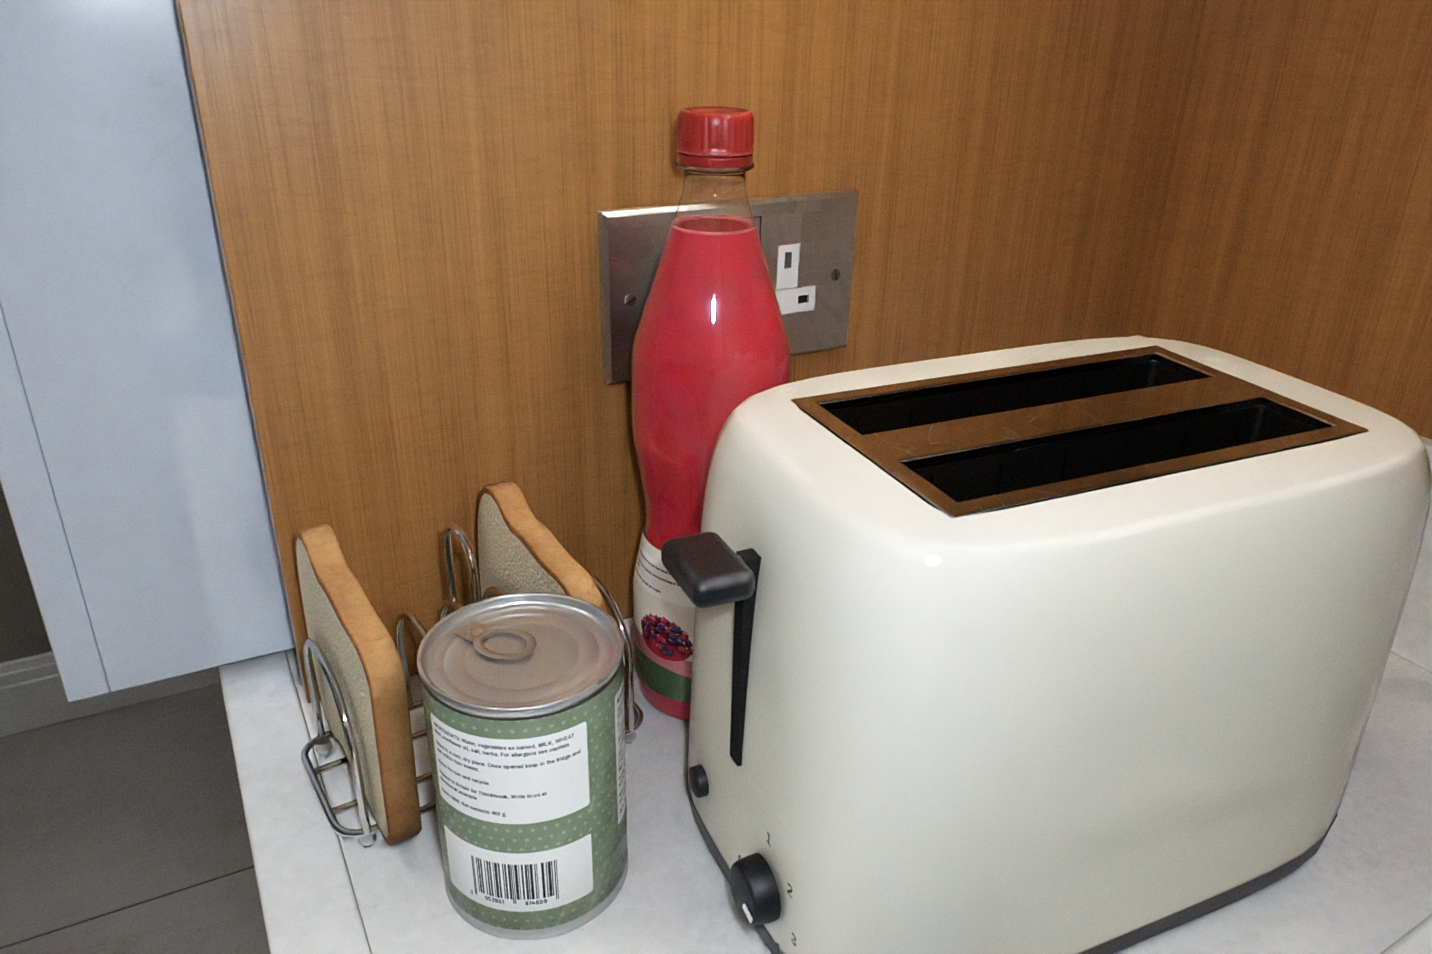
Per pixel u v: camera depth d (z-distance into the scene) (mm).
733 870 381
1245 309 643
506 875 389
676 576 344
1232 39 617
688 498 469
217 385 494
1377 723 533
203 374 489
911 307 613
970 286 628
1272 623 351
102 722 1910
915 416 416
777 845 369
